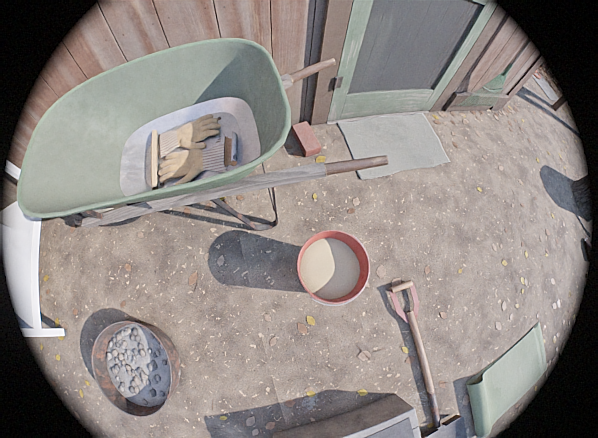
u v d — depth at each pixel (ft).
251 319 3.195
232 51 2.291
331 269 2.891
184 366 2.909
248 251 3.521
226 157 2.465
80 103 2.021
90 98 2.064
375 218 3.790
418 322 3.253
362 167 2.299
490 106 4.807
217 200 2.805
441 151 4.343
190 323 3.123
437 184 4.081
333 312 3.276
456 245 3.693
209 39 2.203
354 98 3.908
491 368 2.951
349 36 2.690
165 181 2.450
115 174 2.317
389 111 4.463
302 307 3.283
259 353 3.042
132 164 2.466
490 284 3.474
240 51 2.278
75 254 3.322
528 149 4.689
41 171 1.689
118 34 1.836
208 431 2.599
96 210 2.861
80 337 2.865
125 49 2.049
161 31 2.046
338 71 3.257
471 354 3.072
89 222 2.789
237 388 2.858
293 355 3.054
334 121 4.414
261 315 3.221
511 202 4.071
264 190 3.870
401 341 3.155
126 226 3.551
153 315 3.118
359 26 2.556
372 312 3.292
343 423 2.500
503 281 3.496
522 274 3.548
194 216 3.666
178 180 2.446
